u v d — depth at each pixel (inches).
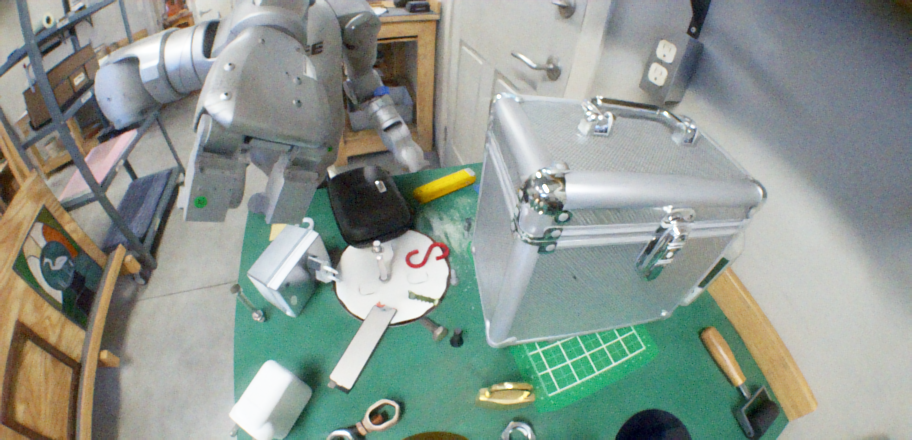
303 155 7.05
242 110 5.23
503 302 10.40
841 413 7.50
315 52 15.46
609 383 12.26
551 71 28.45
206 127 4.88
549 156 7.91
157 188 55.29
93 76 28.18
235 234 56.28
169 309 42.34
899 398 4.18
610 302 11.47
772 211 12.45
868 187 6.99
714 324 14.55
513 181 8.84
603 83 22.97
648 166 8.28
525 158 7.96
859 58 5.86
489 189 11.86
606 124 8.98
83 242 30.17
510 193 9.05
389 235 15.76
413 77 91.50
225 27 7.01
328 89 17.68
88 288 29.36
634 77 19.85
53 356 17.05
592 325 12.71
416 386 11.82
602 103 9.93
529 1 28.94
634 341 13.71
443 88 62.31
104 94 5.86
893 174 5.59
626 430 10.87
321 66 16.25
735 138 13.85
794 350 11.23
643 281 10.77
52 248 22.12
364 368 12.06
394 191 17.10
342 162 72.83
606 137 9.22
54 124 19.74
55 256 22.61
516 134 8.76
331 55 16.46
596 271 9.67
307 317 13.24
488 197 12.12
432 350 12.97
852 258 8.10
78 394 19.28
